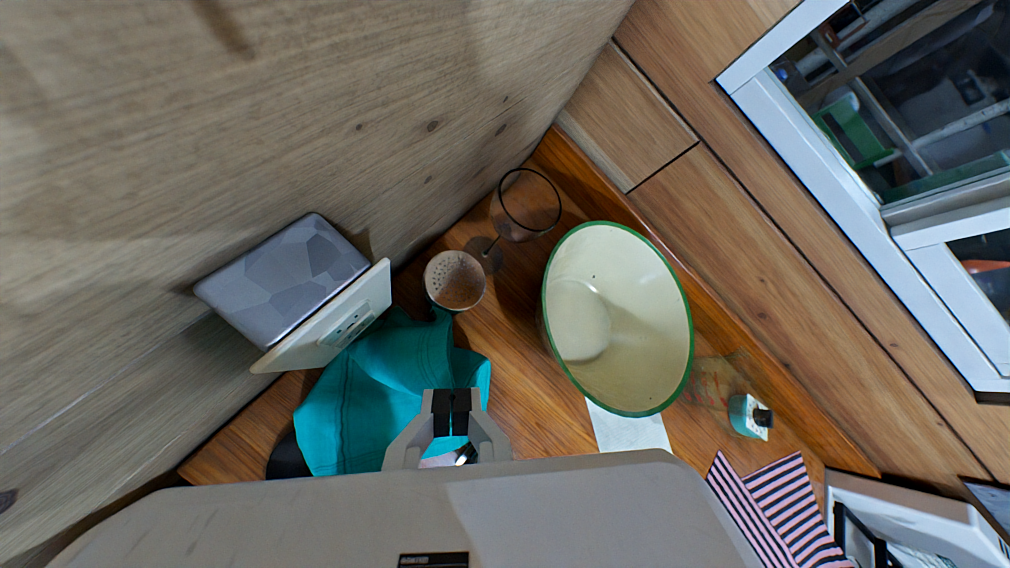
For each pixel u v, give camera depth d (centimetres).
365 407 28.3
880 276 35.8
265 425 27.1
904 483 53.0
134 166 6.6
